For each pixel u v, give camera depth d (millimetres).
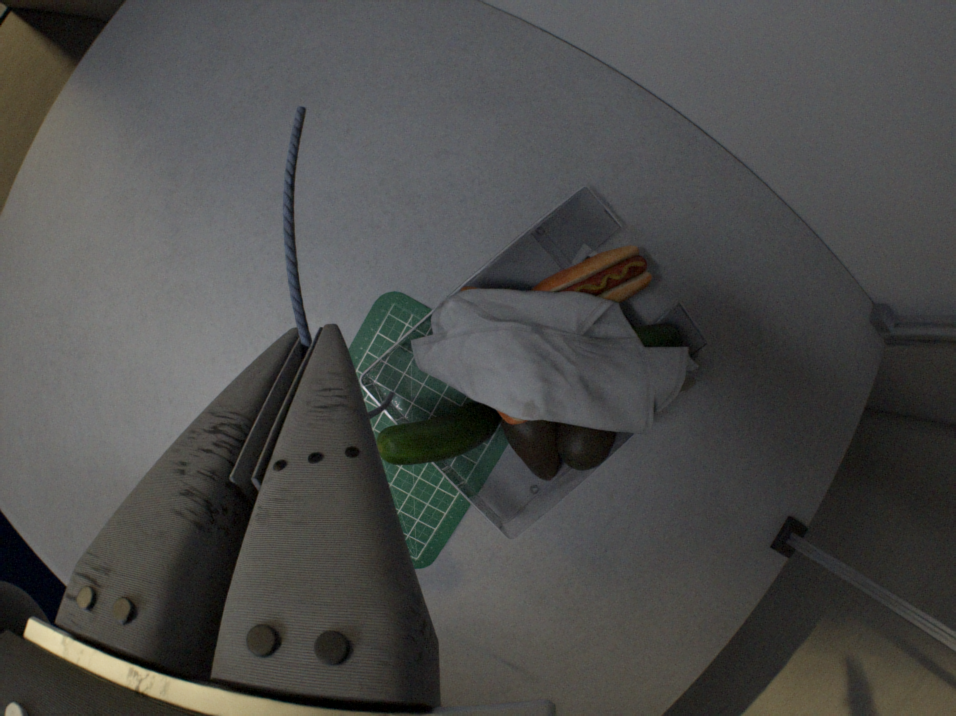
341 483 64
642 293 511
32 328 467
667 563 539
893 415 917
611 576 535
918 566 599
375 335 497
